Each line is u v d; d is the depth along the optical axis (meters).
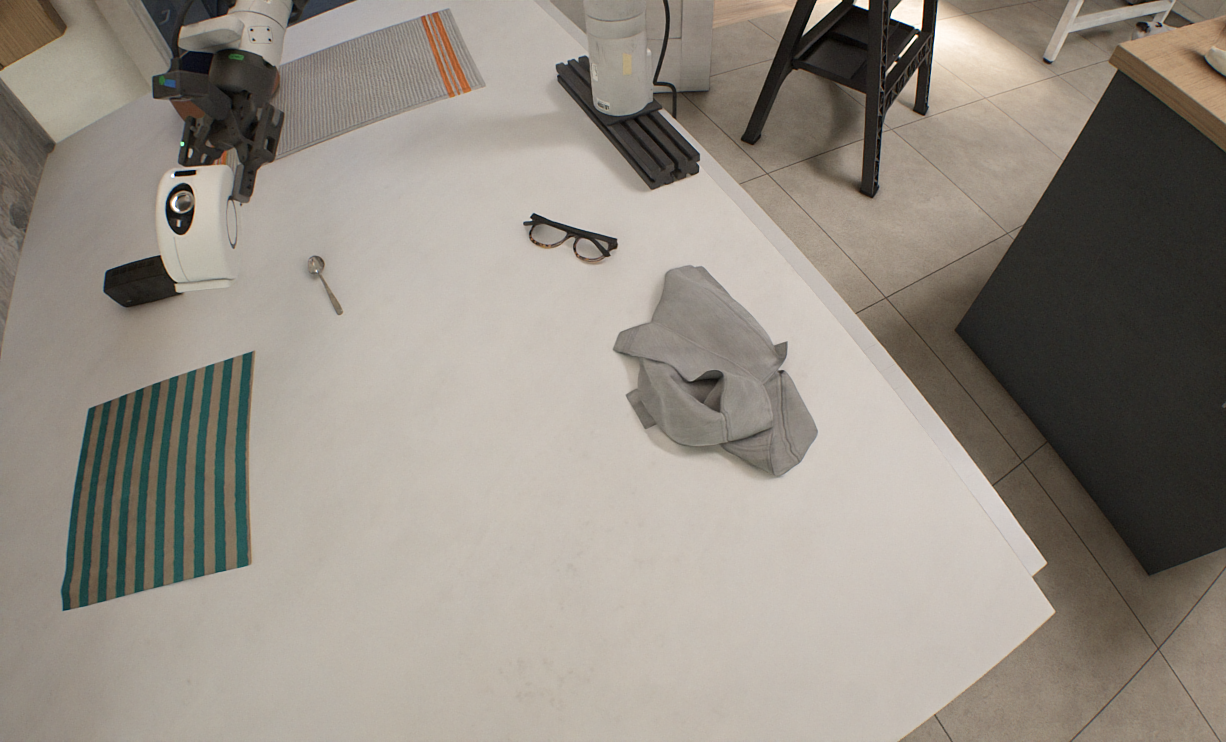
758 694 0.556
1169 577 1.210
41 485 0.687
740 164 1.952
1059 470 1.376
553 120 1.002
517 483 0.678
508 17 1.215
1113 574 1.231
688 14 1.876
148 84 1.485
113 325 0.830
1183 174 0.820
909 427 0.693
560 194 0.905
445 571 0.629
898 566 0.612
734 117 2.085
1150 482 1.137
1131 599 1.196
